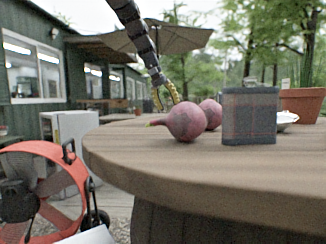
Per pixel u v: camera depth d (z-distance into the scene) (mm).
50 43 3808
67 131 1882
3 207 956
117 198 1921
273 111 309
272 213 165
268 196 164
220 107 440
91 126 2053
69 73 4271
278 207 163
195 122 314
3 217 961
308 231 158
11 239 1106
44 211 1140
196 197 185
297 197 157
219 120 432
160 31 3824
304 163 224
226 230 301
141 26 505
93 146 324
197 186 183
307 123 530
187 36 3722
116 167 239
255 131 314
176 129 321
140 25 501
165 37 3999
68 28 4183
